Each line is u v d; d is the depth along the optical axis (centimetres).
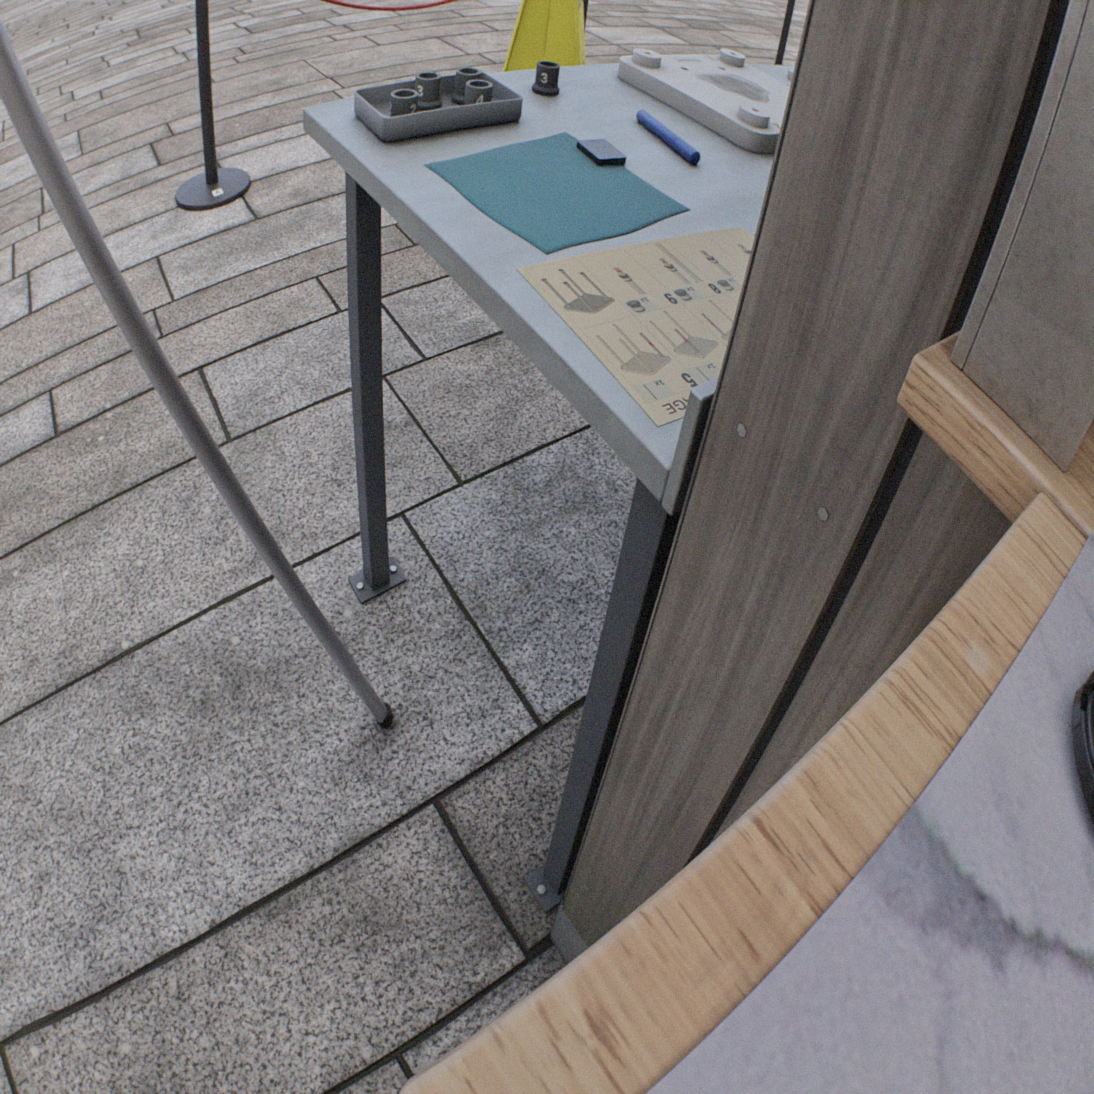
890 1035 10.1
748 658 49.9
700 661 54.6
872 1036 10.1
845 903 11.5
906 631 37.6
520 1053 9.8
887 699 14.3
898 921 11.3
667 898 11.5
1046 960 10.8
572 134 88.3
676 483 51.5
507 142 84.0
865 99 29.0
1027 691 14.7
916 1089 9.5
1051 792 13.1
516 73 103.0
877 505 37.5
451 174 76.3
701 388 47.4
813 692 45.4
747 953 11.0
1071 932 11.2
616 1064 9.8
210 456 71.9
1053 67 15.6
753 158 93.6
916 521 35.0
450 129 84.0
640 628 69.8
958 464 22.6
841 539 39.8
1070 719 14.4
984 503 31.2
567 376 58.1
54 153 43.9
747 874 11.8
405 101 80.1
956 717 14.2
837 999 10.4
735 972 10.8
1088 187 16.2
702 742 57.6
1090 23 13.9
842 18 28.0
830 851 12.2
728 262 71.9
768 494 43.6
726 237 75.5
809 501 41.0
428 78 87.6
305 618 96.5
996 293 20.5
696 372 59.0
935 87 25.8
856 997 10.5
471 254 65.9
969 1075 9.6
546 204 74.1
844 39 28.5
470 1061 9.6
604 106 97.5
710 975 10.7
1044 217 18.0
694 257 71.3
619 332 60.9
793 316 37.6
